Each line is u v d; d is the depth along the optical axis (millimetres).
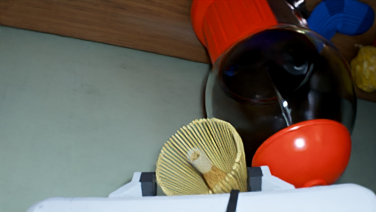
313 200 187
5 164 329
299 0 386
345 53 548
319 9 470
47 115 389
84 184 348
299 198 190
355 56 555
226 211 173
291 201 188
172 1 450
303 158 269
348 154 283
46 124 381
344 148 277
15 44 447
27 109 384
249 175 237
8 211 298
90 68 466
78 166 360
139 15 459
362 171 517
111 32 472
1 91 387
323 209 178
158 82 494
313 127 272
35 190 323
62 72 443
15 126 363
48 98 406
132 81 477
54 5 430
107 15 452
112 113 426
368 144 573
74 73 449
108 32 472
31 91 404
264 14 359
